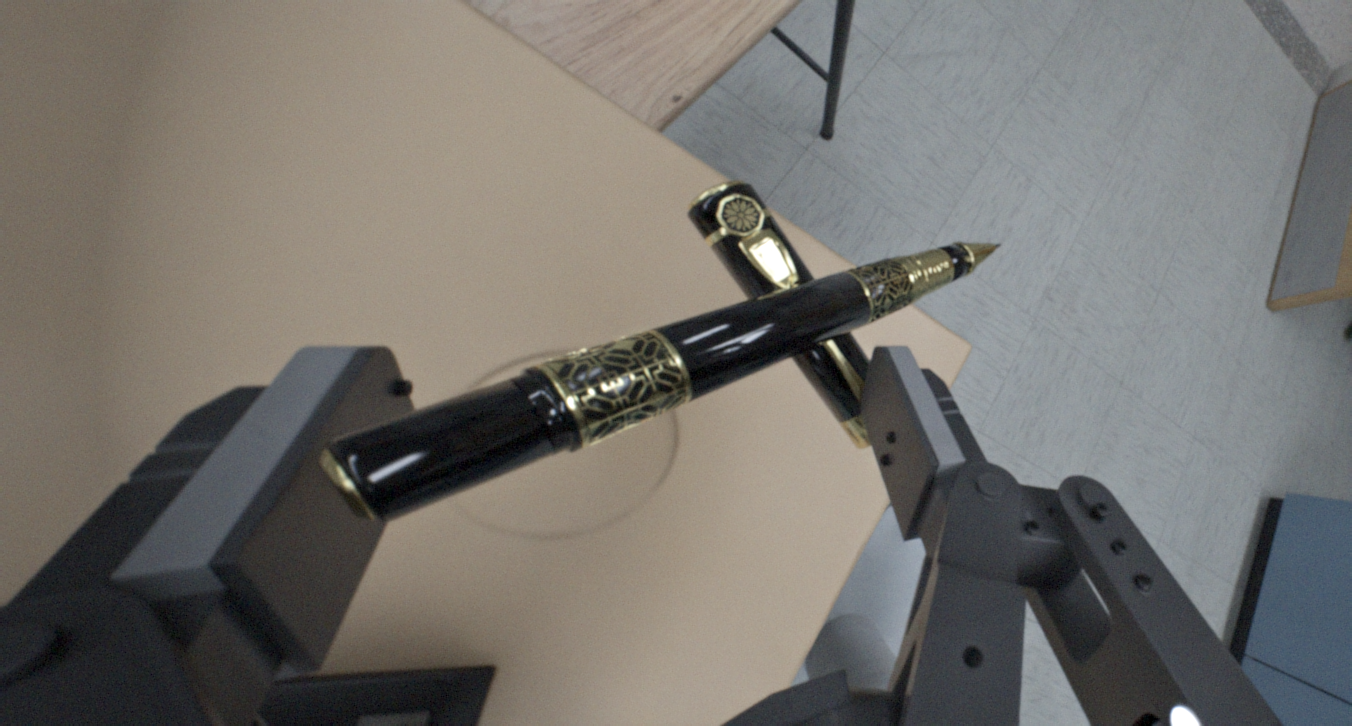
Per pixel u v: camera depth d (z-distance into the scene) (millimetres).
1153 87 1514
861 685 494
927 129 1134
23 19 151
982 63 1225
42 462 144
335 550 62
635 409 76
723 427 227
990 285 1169
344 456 55
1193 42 1630
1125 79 1459
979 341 1139
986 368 1140
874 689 60
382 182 183
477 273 193
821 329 103
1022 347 1192
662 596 210
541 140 207
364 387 68
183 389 157
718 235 109
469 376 189
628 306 215
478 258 194
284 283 170
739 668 220
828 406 125
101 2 158
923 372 114
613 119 219
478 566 185
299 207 173
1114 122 1419
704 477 221
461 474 62
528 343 198
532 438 67
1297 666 1198
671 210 226
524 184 202
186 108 164
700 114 916
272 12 175
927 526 93
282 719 156
